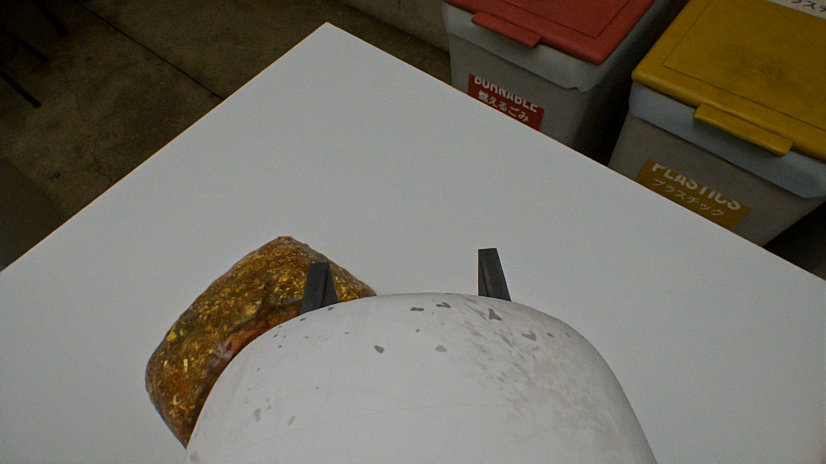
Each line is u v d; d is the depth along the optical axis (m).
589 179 0.453
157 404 0.325
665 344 0.371
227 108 0.539
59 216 1.375
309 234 0.446
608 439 0.061
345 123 0.514
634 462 0.061
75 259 0.453
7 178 1.205
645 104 0.723
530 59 0.808
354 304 0.077
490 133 0.491
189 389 0.305
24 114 1.605
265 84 0.554
